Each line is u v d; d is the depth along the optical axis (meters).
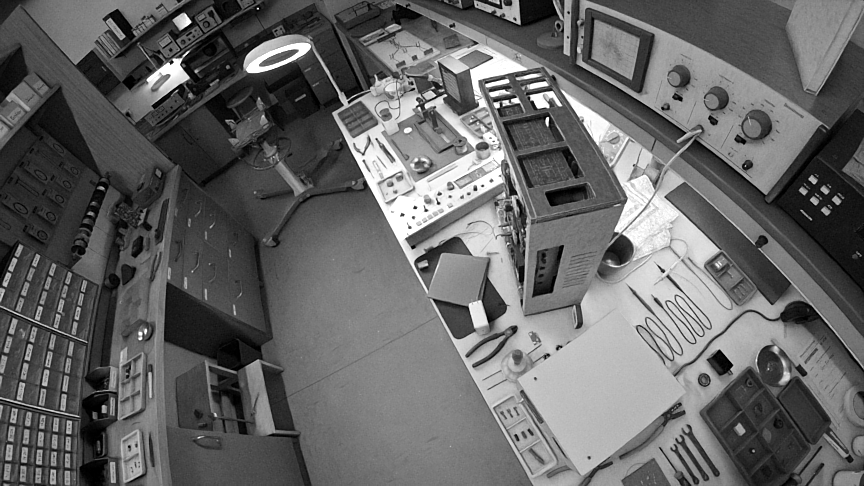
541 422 0.570
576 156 0.504
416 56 1.668
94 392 0.853
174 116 2.549
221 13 2.420
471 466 1.319
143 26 2.111
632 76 0.492
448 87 1.323
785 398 0.530
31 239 0.890
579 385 0.562
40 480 0.505
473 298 0.884
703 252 0.783
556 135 0.563
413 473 1.357
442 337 1.681
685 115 0.441
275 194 2.577
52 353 0.747
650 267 0.809
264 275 2.227
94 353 1.011
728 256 0.739
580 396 0.551
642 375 0.537
